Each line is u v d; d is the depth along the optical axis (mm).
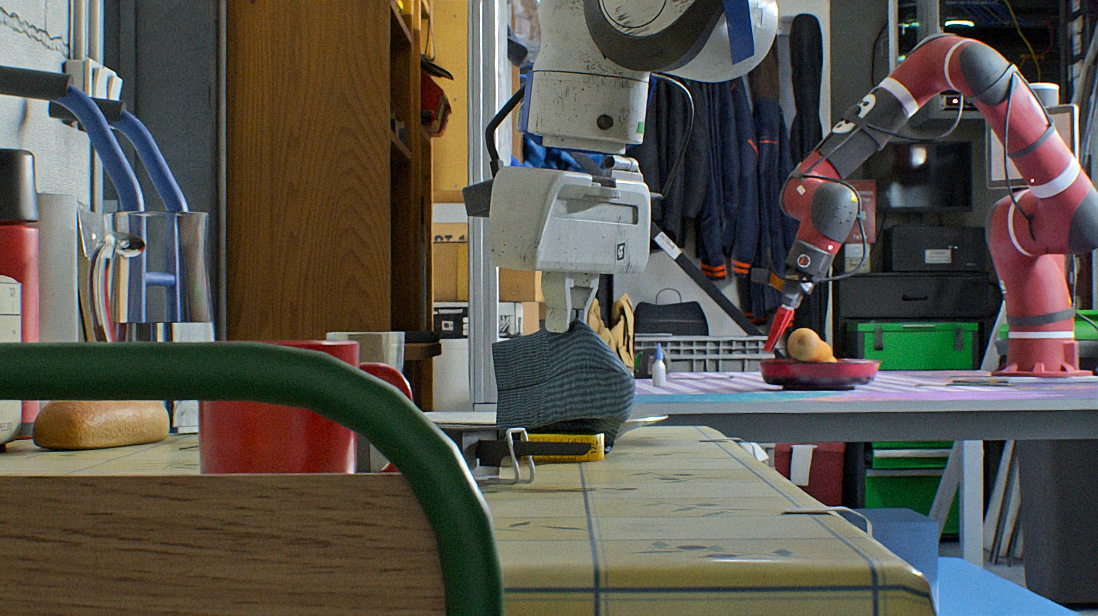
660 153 7740
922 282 8305
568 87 1561
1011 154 4083
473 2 3426
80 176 2816
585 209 1584
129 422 1794
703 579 906
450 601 769
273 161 3987
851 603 904
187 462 1592
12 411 1705
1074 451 6016
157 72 3844
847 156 4116
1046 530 6056
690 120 1703
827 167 4116
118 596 764
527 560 934
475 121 3424
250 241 3986
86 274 2625
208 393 762
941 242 8286
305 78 3988
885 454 7696
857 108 4130
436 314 5424
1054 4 8208
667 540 1015
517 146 6852
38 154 2583
